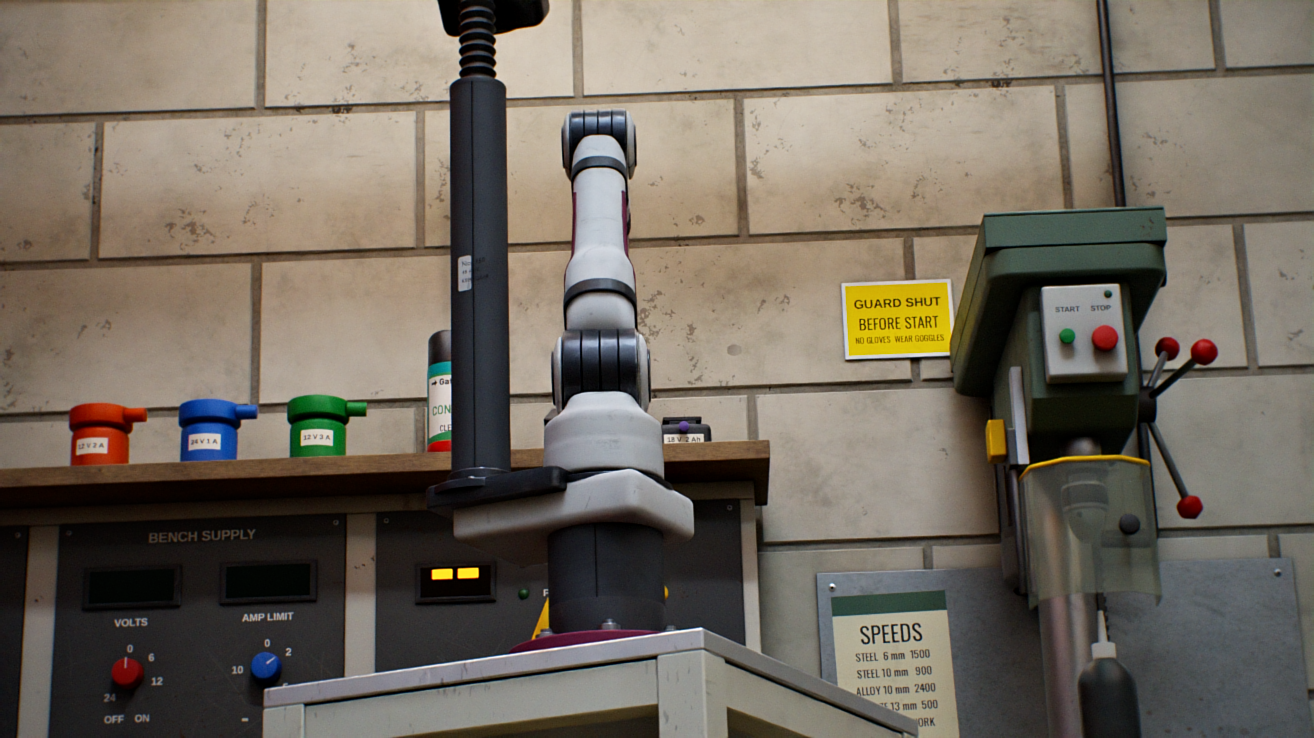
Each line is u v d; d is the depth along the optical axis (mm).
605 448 2035
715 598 2996
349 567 3023
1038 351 2777
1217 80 3361
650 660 1764
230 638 2996
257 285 3309
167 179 3357
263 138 3372
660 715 1745
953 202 3316
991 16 3401
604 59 3396
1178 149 3331
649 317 3276
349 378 3260
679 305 3280
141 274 3314
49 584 3027
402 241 3319
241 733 2960
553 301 3286
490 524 2049
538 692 1798
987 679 3105
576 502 2017
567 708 1783
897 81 3378
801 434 3219
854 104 3365
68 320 3296
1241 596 3130
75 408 3086
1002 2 3407
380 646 2988
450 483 2049
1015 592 3104
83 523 3048
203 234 3330
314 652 2988
